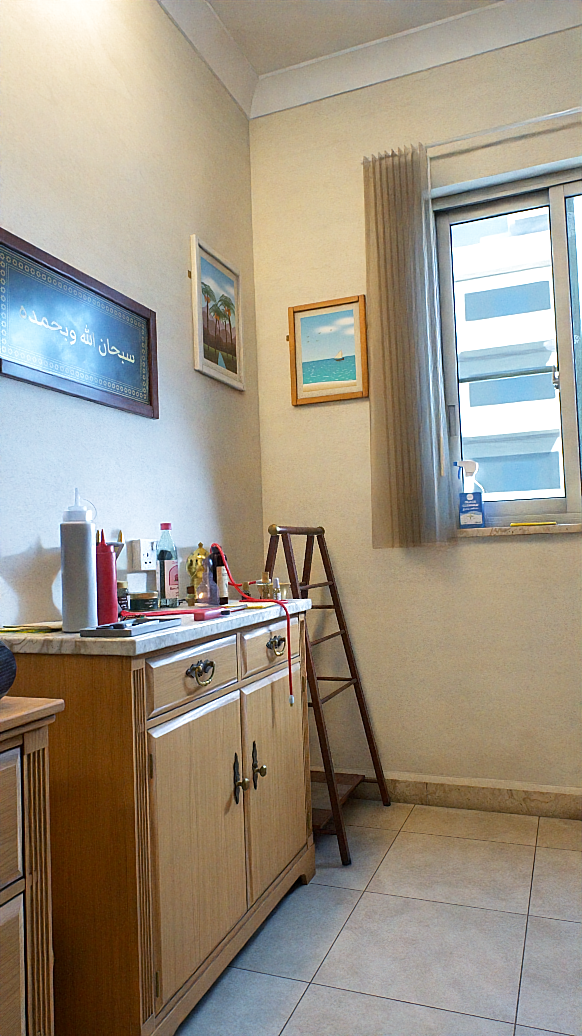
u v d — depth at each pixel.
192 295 2.382
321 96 2.794
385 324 2.682
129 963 1.243
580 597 2.401
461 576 2.549
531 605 2.458
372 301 2.704
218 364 2.522
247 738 1.673
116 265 1.989
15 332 1.589
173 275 2.283
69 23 1.849
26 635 1.371
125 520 1.965
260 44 2.639
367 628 2.672
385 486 2.663
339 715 2.701
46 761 0.924
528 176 2.569
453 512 2.686
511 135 2.533
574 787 2.386
